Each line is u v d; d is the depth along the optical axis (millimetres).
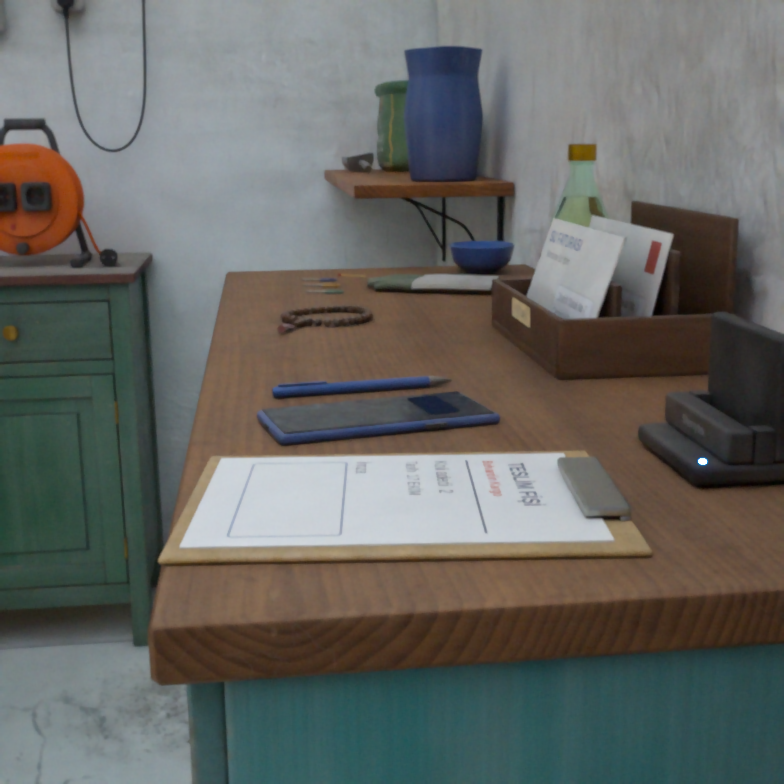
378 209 2551
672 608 483
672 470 655
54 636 2385
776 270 884
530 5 1630
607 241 933
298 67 2458
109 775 1864
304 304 1311
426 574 504
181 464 2630
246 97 2459
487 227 1997
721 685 508
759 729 516
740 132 940
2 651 2318
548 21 1536
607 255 923
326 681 484
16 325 2154
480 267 1554
